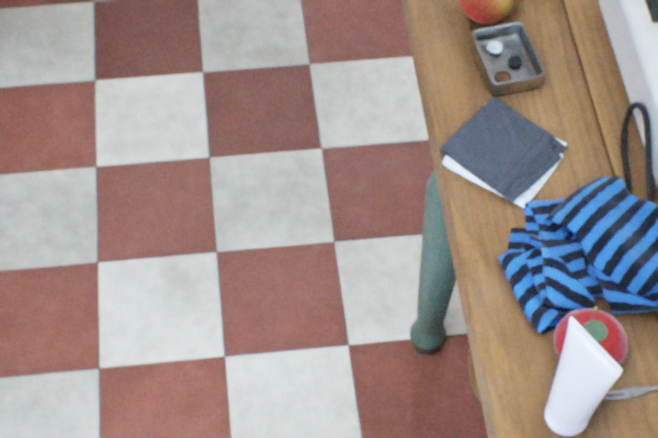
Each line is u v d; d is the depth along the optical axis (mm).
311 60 2361
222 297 2072
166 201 2177
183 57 2360
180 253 2118
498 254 1226
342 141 2256
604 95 1340
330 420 1952
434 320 1927
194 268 2102
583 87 1345
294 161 2229
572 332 1032
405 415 1959
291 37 2392
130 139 2251
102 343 2021
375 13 2430
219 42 2382
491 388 1145
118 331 2034
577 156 1294
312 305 2066
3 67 2340
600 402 1139
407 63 2360
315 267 2107
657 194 1269
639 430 1125
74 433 1934
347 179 2209
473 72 1354
